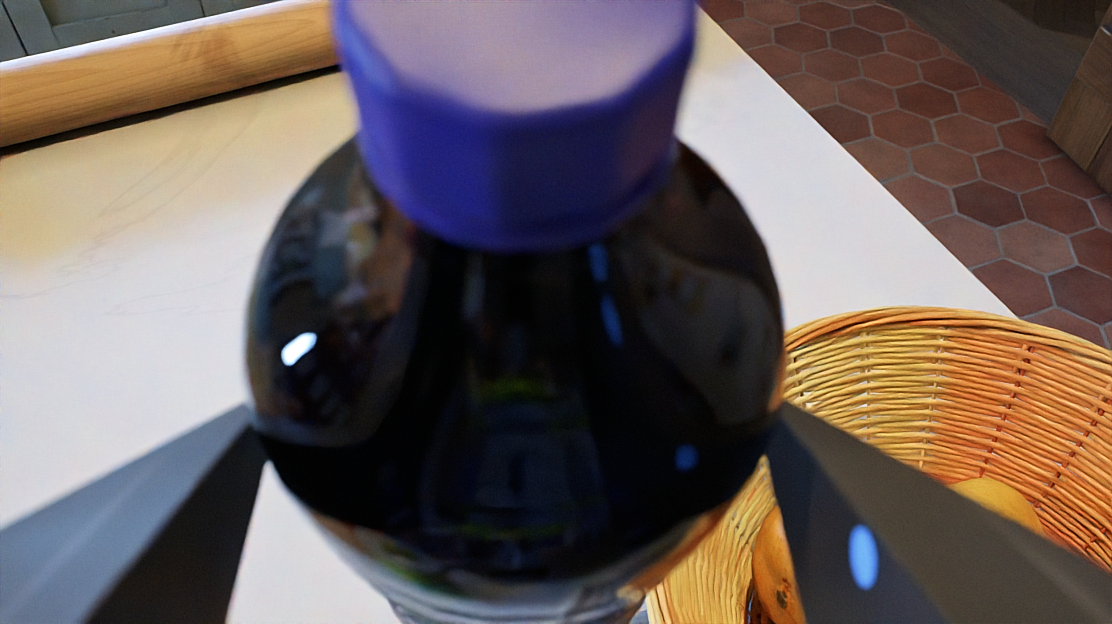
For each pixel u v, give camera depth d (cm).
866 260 50.0
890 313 37.5
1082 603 6.6
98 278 48.6
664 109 5.6
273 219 51.9
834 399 38.2
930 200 192.1
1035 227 186.6
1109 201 192.4
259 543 38.0
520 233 6.1
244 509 9.9
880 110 214.3
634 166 5.9
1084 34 238.5
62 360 44.7
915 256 50.3
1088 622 6.4
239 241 50.6
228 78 58.3
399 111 5.2
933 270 49.5
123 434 41.7
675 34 5.4
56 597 6.5
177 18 213.1
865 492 8.5
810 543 9.4
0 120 53.5
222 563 9.2
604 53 5.3
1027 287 174.7
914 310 37.6
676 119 6.0
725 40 65.5
